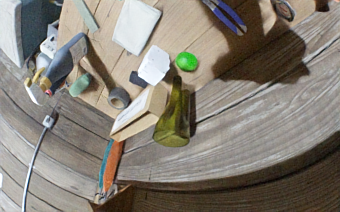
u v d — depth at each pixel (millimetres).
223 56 341
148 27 290
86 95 575
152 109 384
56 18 728
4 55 438
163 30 310
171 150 424
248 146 225
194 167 314
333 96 81
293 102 170
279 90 208
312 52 137
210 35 300
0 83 410
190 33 306
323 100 105
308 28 144
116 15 281
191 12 262
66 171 784
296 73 177
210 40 312
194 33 304
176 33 312
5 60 460
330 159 62
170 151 426
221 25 272
